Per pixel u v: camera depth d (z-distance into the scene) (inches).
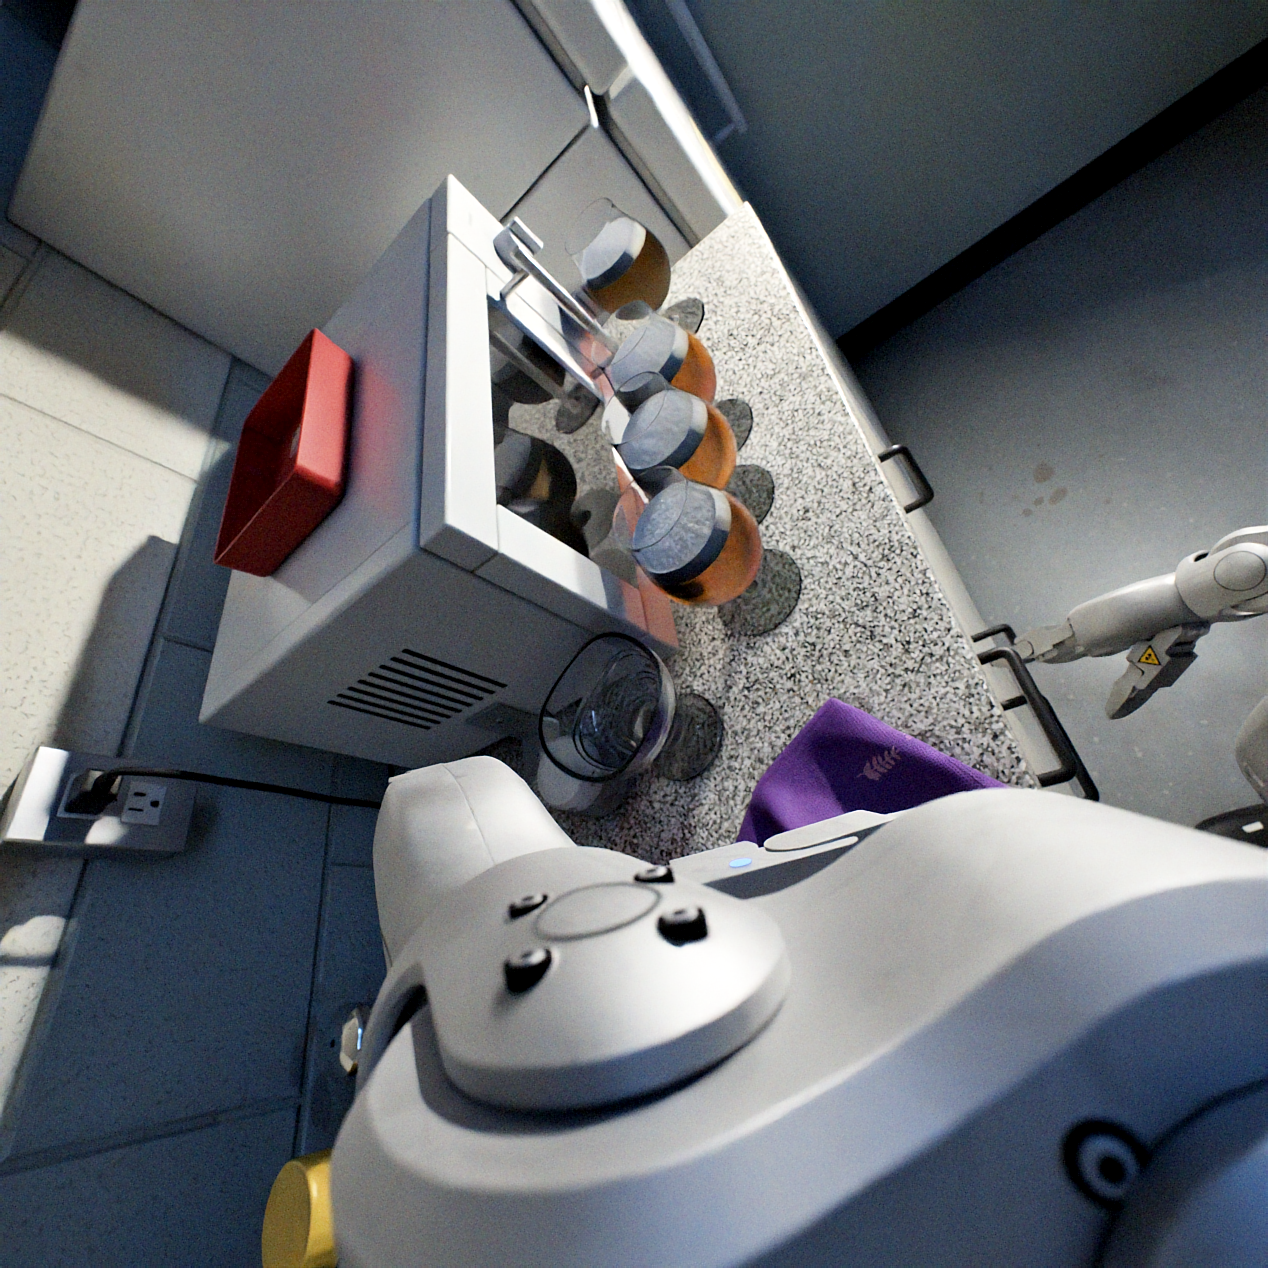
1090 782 21.37
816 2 41.89
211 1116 20.07
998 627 29.02
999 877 2.22
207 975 21.45
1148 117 50.40
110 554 24.79
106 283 29.88
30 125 30.60
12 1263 16.26
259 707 21.67
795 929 2.78
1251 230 46.78
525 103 25.88
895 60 45.01
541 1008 2.11
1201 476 43.64
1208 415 44.56
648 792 21.57
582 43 24.54
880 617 18.25
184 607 26.11
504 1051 2.03
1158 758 40.27
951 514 53.95
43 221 27.54
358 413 21.75
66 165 26.01
